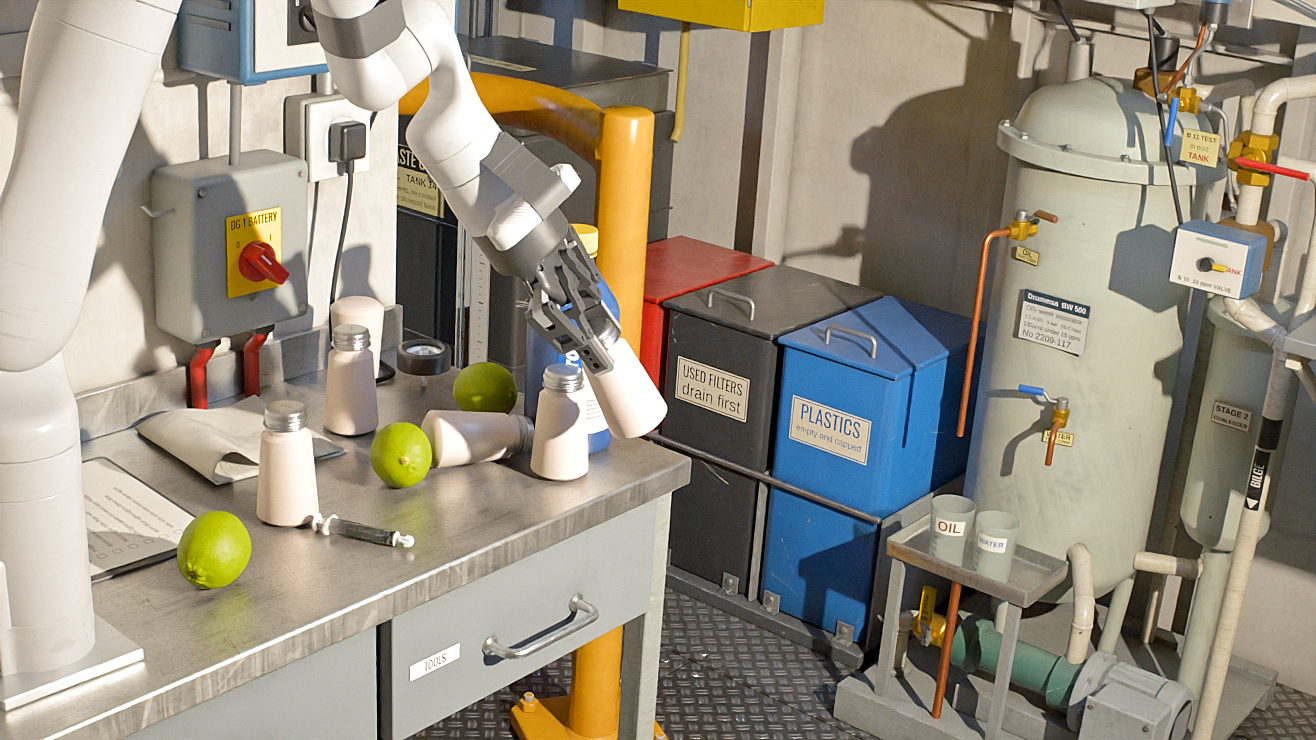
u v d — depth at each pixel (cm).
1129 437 269.2
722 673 297.1
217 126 164.3
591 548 159.8
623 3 322.9
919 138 328.3
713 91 358.6
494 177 133.5
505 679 154.6
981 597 319.2
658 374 321.9
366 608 135.0
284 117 170.9
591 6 368.5
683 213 372.2
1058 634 306.6
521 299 329.9
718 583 322.2
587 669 262.9
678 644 306.0
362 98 128.2
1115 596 295.2
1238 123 270.9
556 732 269.5
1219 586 277.8
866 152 337.2
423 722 146.7
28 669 117.8
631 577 166.6
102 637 123.7
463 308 333.9
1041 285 264.2
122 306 161.1
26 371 115.6
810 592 307.6
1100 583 278.9
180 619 129.3
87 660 120.4
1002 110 307.2
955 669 292.3
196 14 153.9
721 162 361.8
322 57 157.6
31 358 109.1
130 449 159.5
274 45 152.6
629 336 243.0
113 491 149.3
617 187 234.2
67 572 117.4
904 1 322.9
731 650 305.1
